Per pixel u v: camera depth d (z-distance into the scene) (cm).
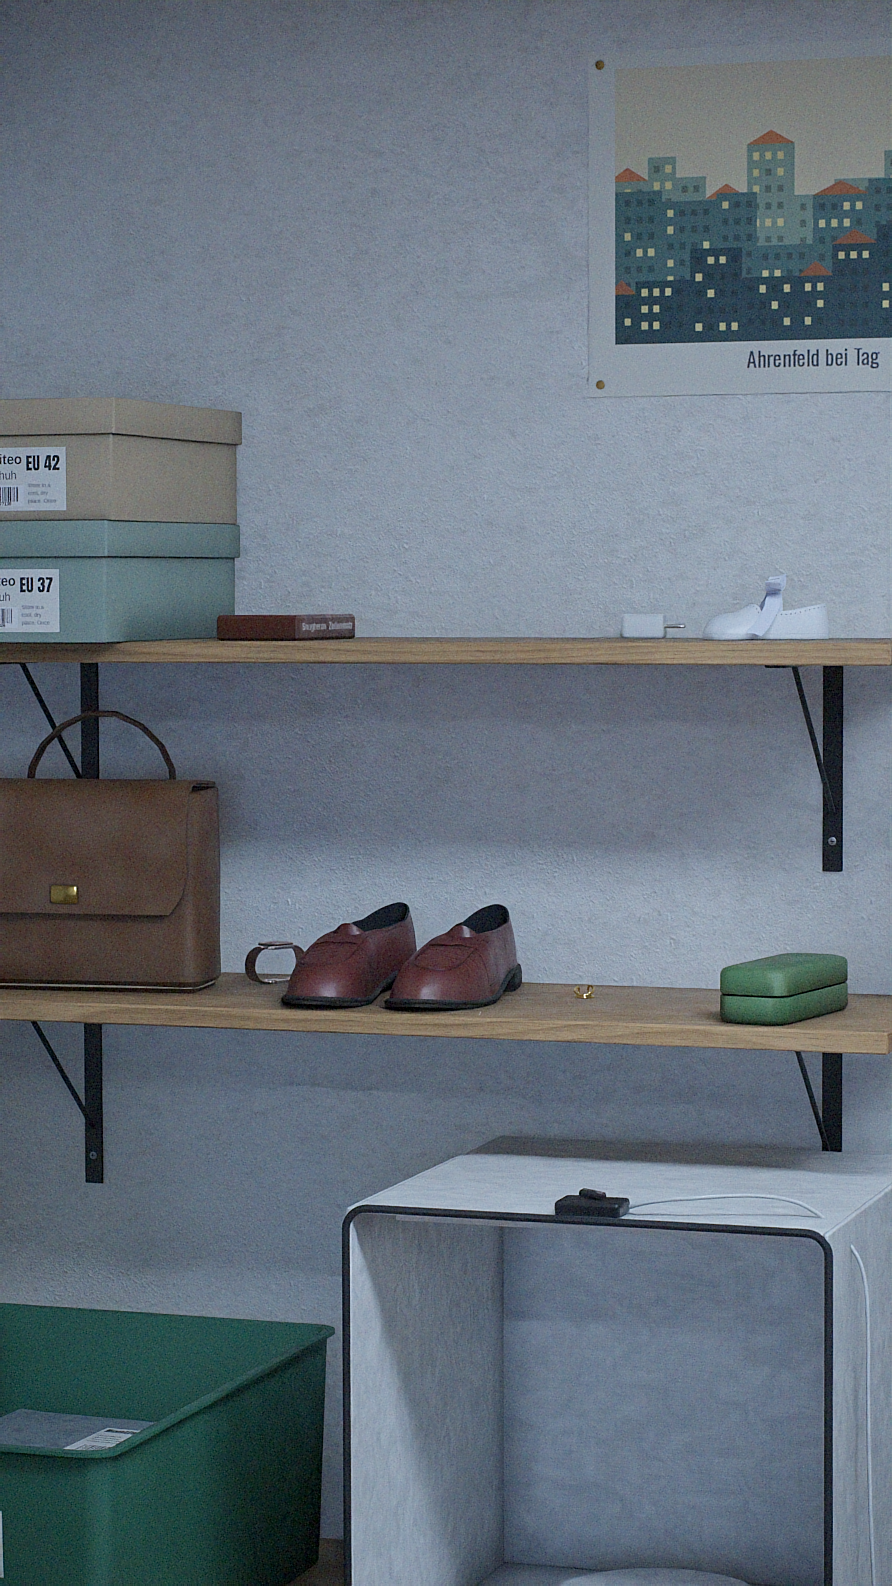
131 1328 375.2
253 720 375.9
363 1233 325.8
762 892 359.2
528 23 361.9
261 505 374.2
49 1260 387.2
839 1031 326.9
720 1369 357.8
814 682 356.3
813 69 352.6
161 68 375.1
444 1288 347.3
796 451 355.5
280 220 371.7
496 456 365.6
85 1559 317.0
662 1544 360.8
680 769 361.3
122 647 347.6
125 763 380.9
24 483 345.4
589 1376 362.3
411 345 367.9
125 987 359.6
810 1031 327.7
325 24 368.9
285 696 374.6
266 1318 379.4
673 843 361.9
